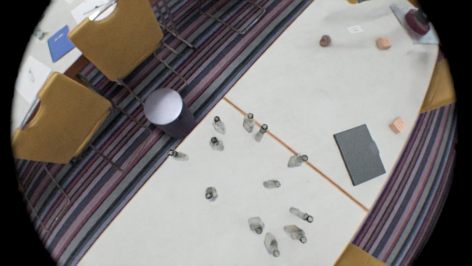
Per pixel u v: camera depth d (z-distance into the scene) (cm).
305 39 90.4
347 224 69.2
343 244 67.4
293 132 78.6
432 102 78.8
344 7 96.4
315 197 72.0
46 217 136.5
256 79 84.9
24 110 82.3
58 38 91.8
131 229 69.2
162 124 116.1
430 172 144.7
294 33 91.3
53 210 138.3
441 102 73.4
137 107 161.0
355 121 79.7
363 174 72.3
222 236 68.7
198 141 77.9
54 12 99.6
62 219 136.7
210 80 167.1
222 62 171.6
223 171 74.8
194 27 182.0
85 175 146.3
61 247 130.6
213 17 182.8
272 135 78.9
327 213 70.4
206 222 70.0
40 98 61.4
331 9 95.8
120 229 69.1
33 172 146.2
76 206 139.8
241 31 180.4
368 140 75.8
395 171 145.7
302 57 87.8
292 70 86.0
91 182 144.9
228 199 72.1
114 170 147.5
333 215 70.2
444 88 75.0
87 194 142.4
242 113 80.9
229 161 75.7
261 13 184.0
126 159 149.7
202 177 74.2
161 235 68.8
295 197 72.1
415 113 80.6
